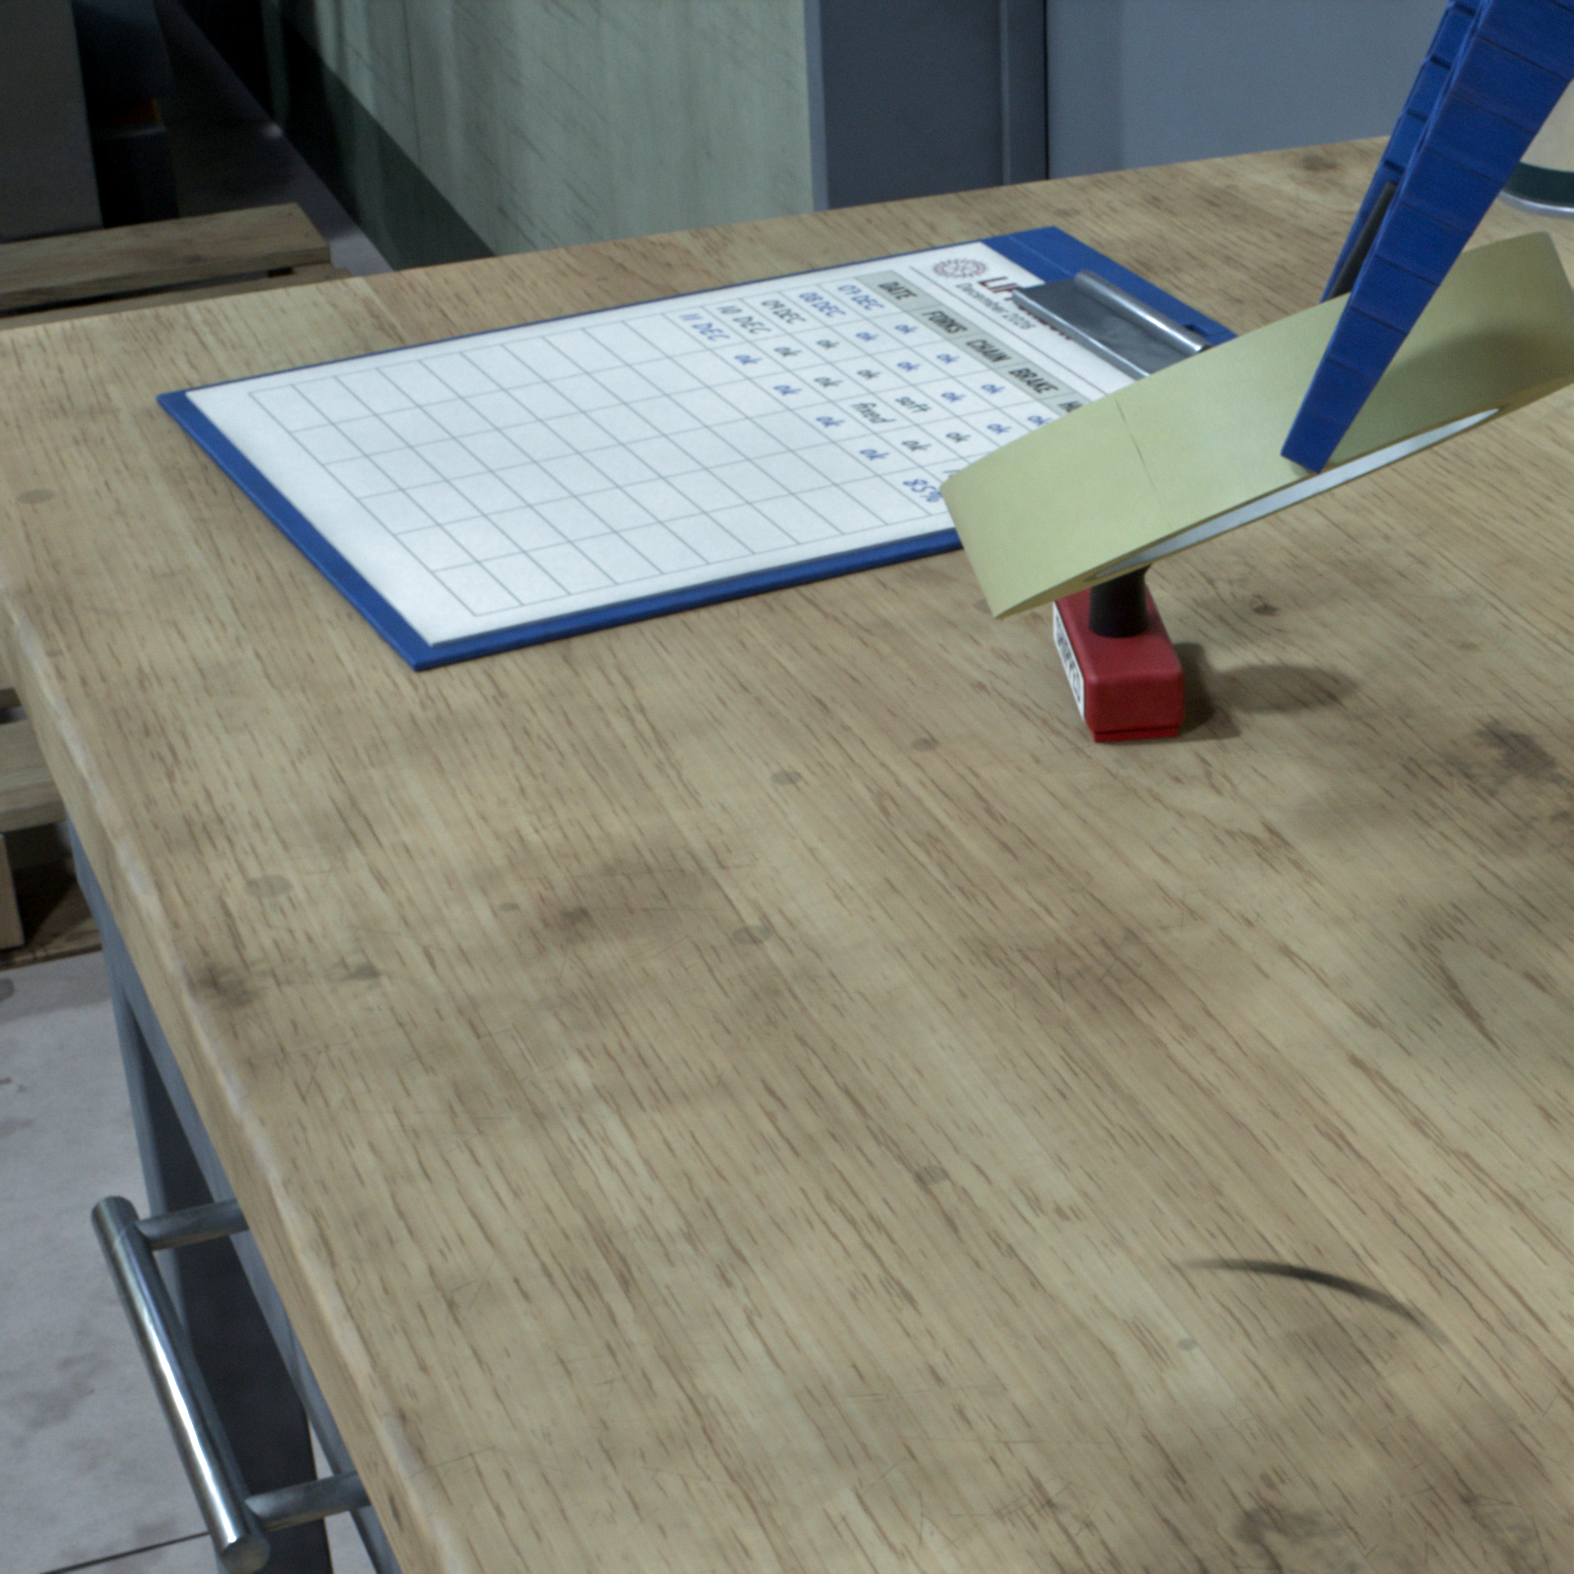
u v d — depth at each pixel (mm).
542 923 889
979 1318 758
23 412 1154
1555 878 916
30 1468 2168
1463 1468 720
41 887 2711
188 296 3435
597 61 2966
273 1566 1443
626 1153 806
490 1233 780
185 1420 888
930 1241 780
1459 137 555
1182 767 962
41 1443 2189
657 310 1221
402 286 1249
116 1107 2496
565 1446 720
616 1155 805
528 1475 712
